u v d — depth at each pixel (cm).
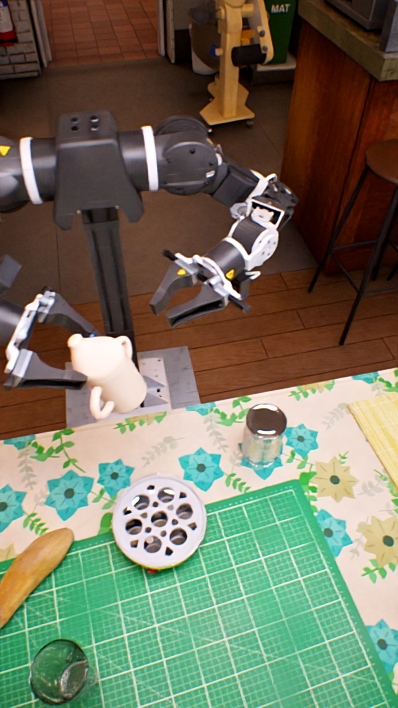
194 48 326.7
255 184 86.2
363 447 96.2
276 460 94.5
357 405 101.1
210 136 326.9
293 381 195.5
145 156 75.3
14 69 390.1
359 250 229.0
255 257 72.9
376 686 70.2
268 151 313.9
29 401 189.4
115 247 89.9
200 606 77.6
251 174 86.5
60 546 79.8
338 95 192.7
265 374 197.8
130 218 81.7
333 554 82.9
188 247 250.1
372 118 176.3
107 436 97.9
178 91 374.7
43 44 398.9
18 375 57.6
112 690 70.1
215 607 77.5
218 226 261.6
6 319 59.2
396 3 148.9
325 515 87.4
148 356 143.0
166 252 76.0
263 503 88.7
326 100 203.0
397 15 151.2
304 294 227.8
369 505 88.5
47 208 273.0
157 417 100.8
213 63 325.5
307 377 196.7
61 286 231.5
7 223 264.2
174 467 93.6
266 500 89.0
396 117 180.2
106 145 71.3
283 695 69.6
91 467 93.5
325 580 80.0
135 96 369.0
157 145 75.3
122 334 106.7
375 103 171.9
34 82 388.5
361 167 191.9
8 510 88.0
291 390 105.1
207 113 327.3
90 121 74.5
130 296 227.3
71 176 74.0
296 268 239.6
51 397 190.6
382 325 215.1
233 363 201.4
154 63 412.9
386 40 157.6
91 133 72.0
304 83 220.0
